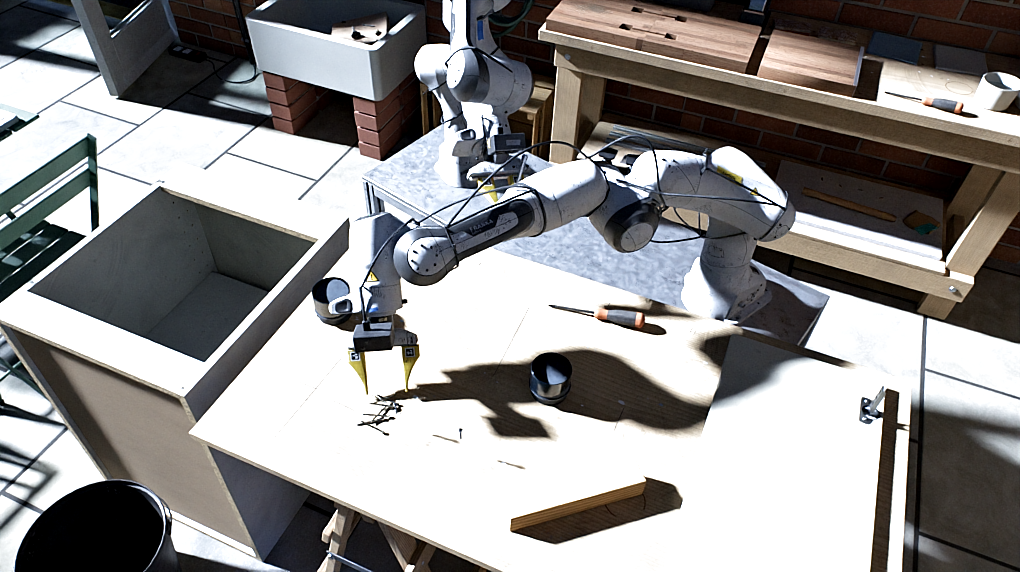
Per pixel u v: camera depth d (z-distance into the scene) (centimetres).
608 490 122.4
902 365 240.9
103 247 172.8
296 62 294.7
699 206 147.8
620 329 153.3
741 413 136.9
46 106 335.4
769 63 218.7
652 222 138.6
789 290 184.6
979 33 231.1
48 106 335.7
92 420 174.9
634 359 147.8
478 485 127.5
